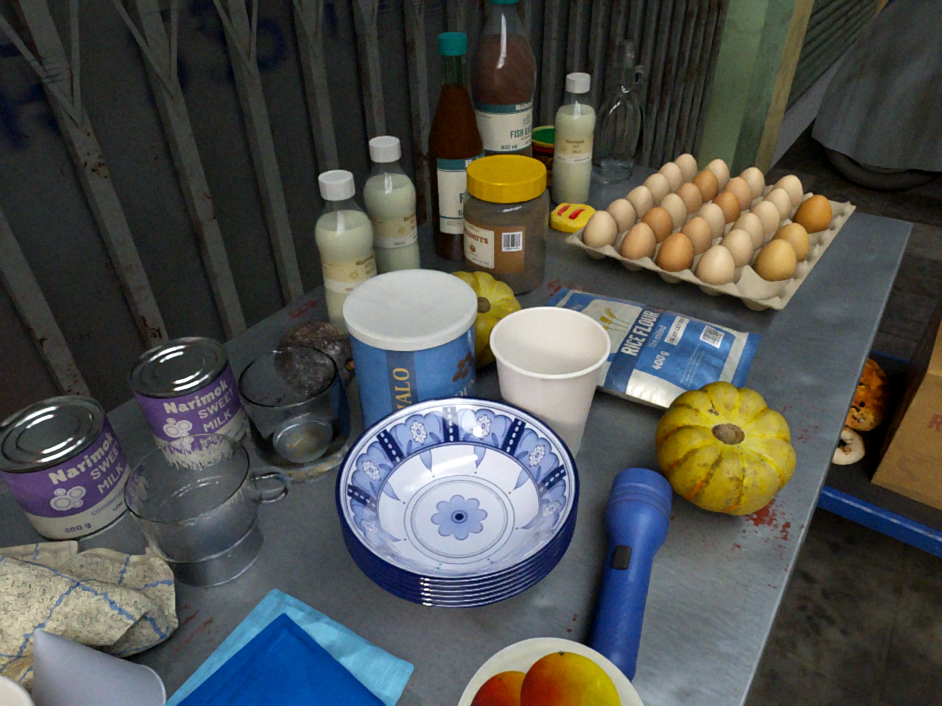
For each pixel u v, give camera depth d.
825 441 0.549
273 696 0.380
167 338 0.786
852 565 1.321
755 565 0.454
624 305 0.651
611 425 0.570
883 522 1.220
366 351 0.482
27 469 0.434
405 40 0.985
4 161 0.606
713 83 2.268
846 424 1.369
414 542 0.439
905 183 2.670
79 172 0.652
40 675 0.328
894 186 2.704
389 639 0.416
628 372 0.573
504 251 0.705
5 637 0.347
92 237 0.696
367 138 0.988
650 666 0.398
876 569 1.312
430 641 0.414
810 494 0.504
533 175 0.683
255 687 0.384
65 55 0.597
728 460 0.435
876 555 1.338
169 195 0.753
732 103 2.265
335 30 0.869
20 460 0.445
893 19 2.422
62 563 0.443
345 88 0.919
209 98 0.754
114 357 0.764
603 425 0.570
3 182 0.611
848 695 1.114
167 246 0.772
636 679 0.392
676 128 2.164
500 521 0.452
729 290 0.696
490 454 0.487
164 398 0.496
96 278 0.714
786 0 2.233
